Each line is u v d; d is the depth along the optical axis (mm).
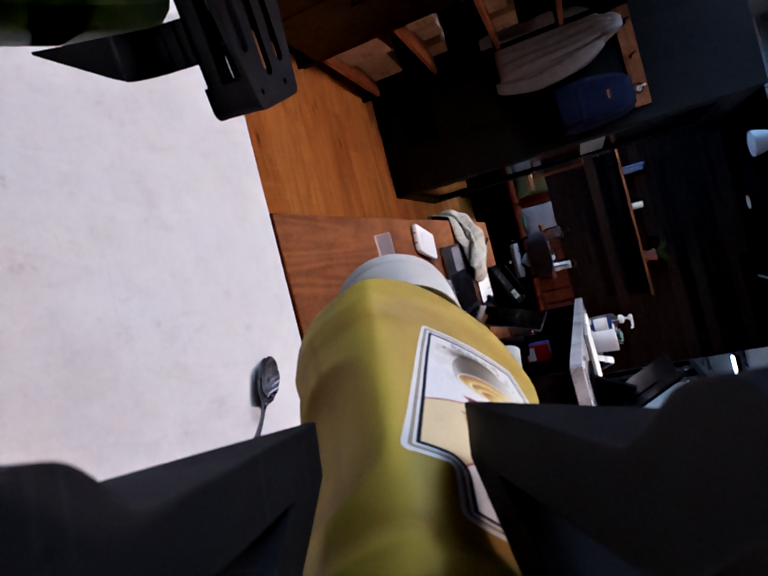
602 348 2210
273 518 72
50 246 365
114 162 434
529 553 72
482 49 3536
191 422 443
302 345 147
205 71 238
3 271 331
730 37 3098
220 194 555
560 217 6836
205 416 460
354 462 101
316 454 97
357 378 118
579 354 1298
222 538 57
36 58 390
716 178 6218
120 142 445
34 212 360
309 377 134
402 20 2584
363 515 86
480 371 135
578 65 3295
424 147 3764
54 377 345
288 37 2461
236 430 491
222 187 561
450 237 1728
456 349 138
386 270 176
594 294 6779
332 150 2988
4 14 233
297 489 84
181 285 471
